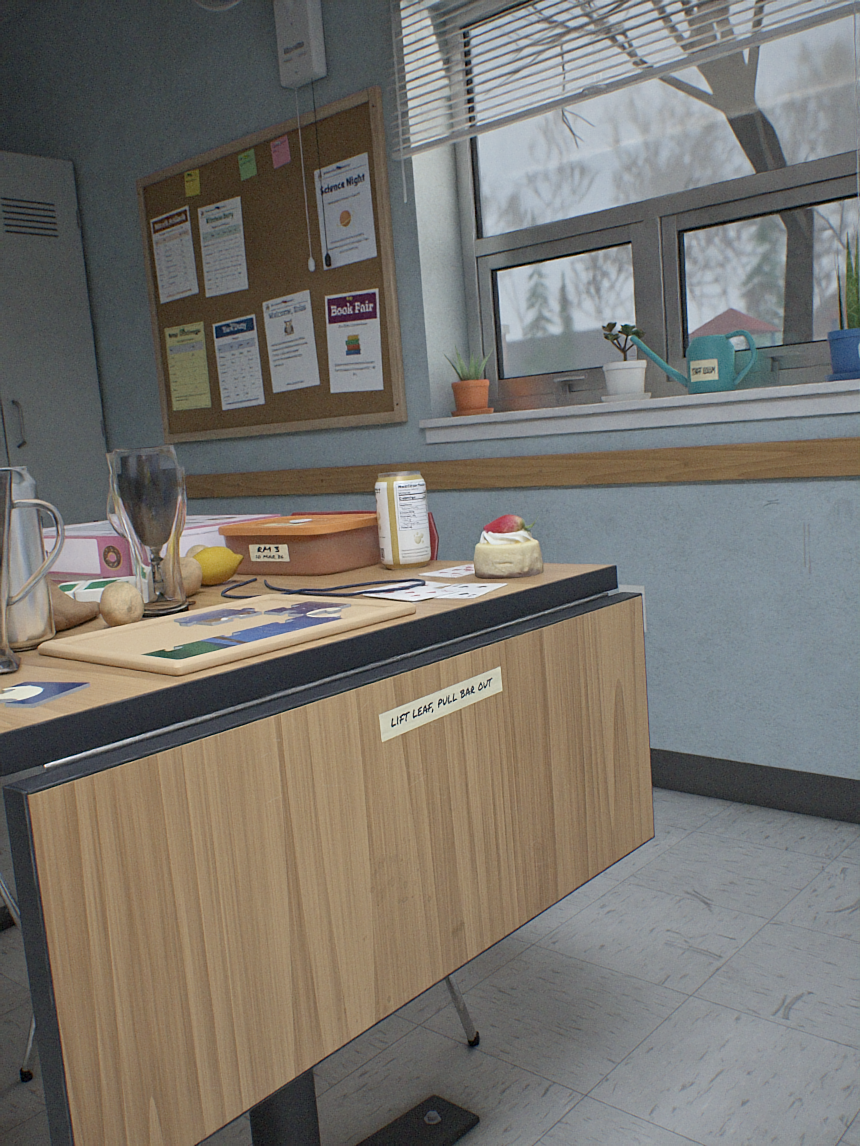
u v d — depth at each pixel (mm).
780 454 2242
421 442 2931
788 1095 1393
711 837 2259
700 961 1751
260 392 3327
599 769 1147
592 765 1136
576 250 2728
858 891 1956
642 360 2519
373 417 3008
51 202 3756
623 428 2491
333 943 851
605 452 2527
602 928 1892
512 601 1072
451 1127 1357
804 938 1800
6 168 3628
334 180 2977
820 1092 1394
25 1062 1562
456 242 2946
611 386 2539
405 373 2931
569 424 2589
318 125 2987
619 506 2542
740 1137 1320
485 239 2903
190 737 742
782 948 1772
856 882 1993
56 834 664
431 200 2862
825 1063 1454
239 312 3336
